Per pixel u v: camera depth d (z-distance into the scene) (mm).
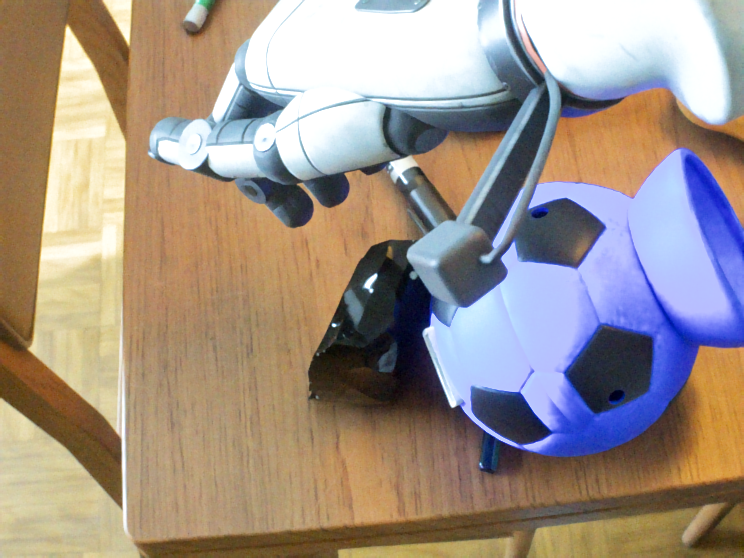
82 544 1402
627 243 560
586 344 546
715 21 283
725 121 318
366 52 425
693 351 580
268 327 707
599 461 657
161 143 527
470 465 660
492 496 650
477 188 344
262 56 466
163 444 673
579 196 582
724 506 1207
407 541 685
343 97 438
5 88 770
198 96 795
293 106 459
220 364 697
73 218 1634
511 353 556
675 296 544
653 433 663
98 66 1076
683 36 307
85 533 1409
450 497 651
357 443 669
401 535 671
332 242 734
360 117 436
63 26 899
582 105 387
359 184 754
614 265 551
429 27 410
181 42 819
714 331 546
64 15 902
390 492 654
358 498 653
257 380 691
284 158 469
